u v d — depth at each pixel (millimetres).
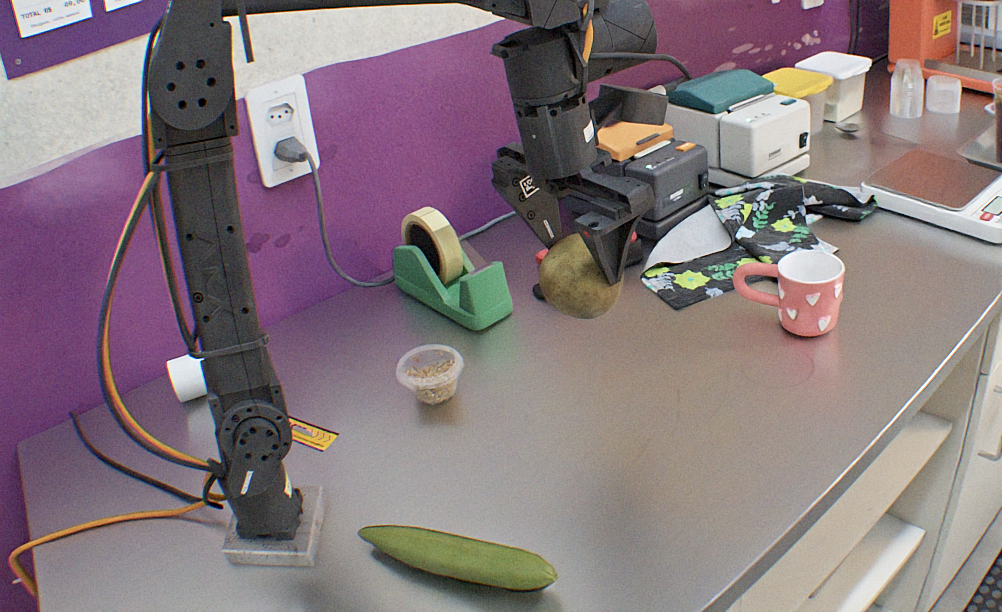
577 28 587
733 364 792
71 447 640
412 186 1011
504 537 587
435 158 1028
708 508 612
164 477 619
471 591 534
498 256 1025
